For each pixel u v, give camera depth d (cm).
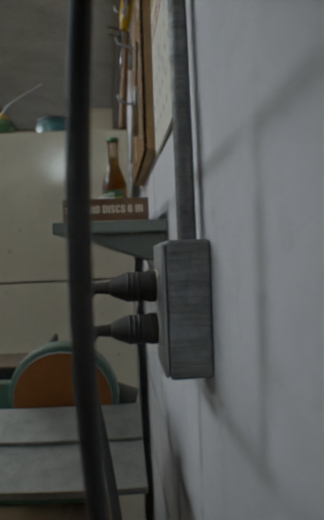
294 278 19.2
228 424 32.1
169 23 38.9
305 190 17.7
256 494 25.4
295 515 19.2
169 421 73.6
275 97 20.2
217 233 33.5
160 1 57.0
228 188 29.7
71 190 12.5
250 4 22.7
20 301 121.2
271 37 20.1
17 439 55.8
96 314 123.8
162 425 87.3
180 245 35.8
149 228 63.2
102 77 275.4
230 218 29.6
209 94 33.9
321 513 16.5
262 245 23.3
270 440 22.8
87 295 12.9
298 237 18.6
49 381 62.9
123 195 100.1
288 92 18.7
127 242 65.8
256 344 25.0
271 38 20.1
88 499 14.2
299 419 18.9
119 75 273.7
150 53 73.1
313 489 17.4
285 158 19.6
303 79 17.1
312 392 17.6
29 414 60.5
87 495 14.2
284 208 20.0
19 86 279.9
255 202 24.2
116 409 62.1
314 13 15.5
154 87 69.3
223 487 34.2
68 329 122.9
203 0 34.0
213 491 38.3
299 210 18.4
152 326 37.7
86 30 12.3
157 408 98.0
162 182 69.2
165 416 80.2
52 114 344.1
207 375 36.1
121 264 124.5
